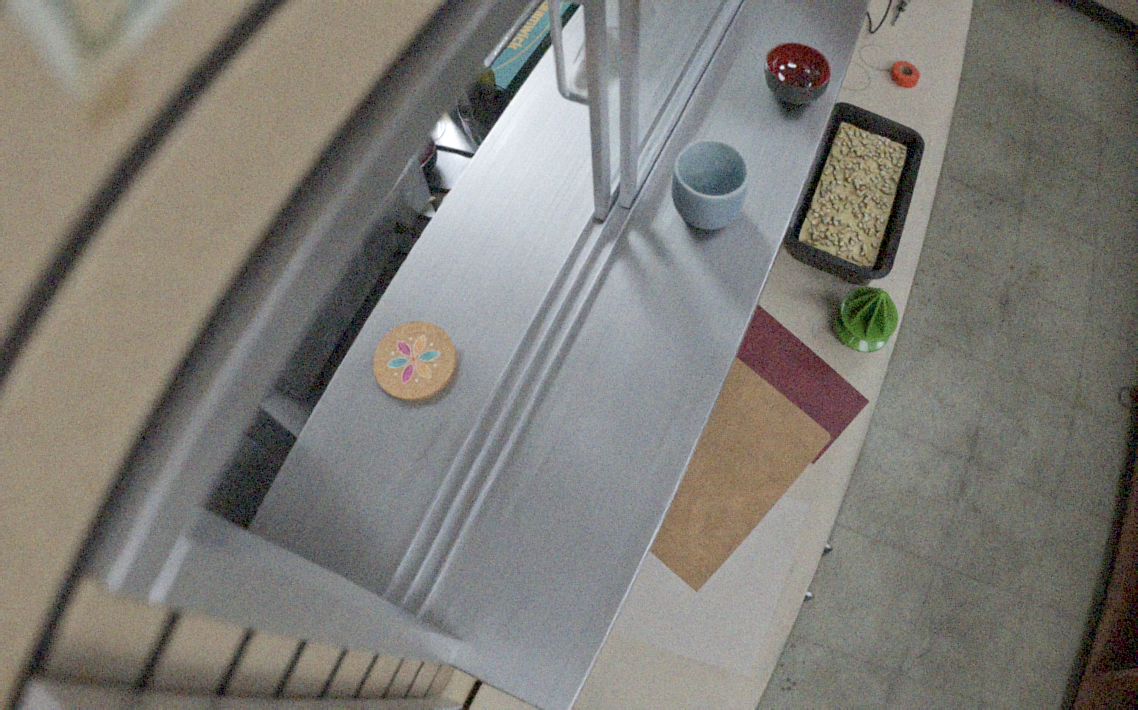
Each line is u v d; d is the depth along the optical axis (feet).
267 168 0.817
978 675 5.634
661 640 3.228
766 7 3.620
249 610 1.056
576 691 2.410
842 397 3.632
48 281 0.576
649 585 3.331
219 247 0.792
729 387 3.679
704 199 2.838
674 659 3.193
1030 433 6.477
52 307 0.591
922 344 6.900
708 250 3.050
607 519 2.645
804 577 3.305
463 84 1.077
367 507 2.695
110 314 0.665
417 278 3.060
